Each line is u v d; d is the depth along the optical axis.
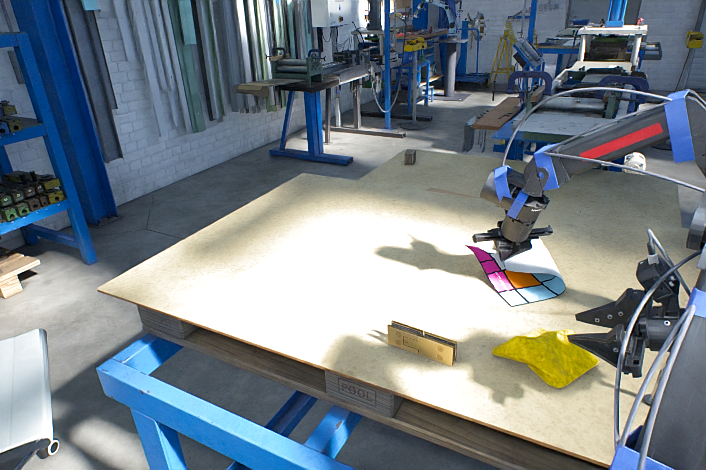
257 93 3.890
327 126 5.259
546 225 1.304
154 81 3.863
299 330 0.934
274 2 4.999
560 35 5.437
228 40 4.357
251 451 0.897
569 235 1.247
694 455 0.405
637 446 0.436
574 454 0.666
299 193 1.587
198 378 2.088
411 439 1.760
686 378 0.408
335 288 1.063
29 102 3.197
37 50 3.055
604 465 0.651
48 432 1.159
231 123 4.877
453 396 0.767
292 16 5.201
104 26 3.546
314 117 4.589
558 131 1.972
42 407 1.224
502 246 0.996
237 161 4.887
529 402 0.750
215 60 4.343
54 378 2.121
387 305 0.998
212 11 4.134
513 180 0.911
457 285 1.055
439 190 2.082
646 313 0.634
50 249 3.259
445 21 8.261
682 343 0.410
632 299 0.681
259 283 1.094
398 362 0.842
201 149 4.591
